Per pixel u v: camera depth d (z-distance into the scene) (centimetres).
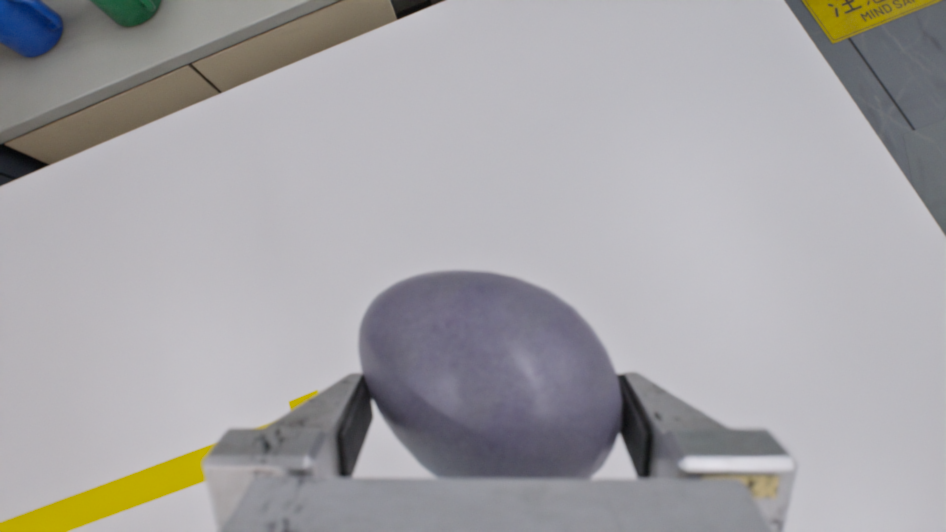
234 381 42.7
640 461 11.8
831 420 36.4
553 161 44.1
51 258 48.0
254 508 8.4
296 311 43.6
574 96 45.5
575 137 44.5
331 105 48.4
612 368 12.7
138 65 66.1
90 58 67.4
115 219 48.2
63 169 50.4
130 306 45.6
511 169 44.4
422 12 49.8
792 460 9.5
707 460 9.6
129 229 47.7
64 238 48.3
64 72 67.4
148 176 48.9
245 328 43.7
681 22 46.0
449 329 11.9
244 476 10.0
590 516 8.1
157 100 71.8
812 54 43.7
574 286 41.2
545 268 41.8
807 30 137.1
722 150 42.5
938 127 126.0
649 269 40.8
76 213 48.9
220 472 9.9
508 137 45.2
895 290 38.1
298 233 45.4
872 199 40.0
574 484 8.8
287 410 41.5
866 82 131.4
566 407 11.2
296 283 44.2
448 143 45.8
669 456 10.1
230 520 8.2
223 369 43.0
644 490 8.6
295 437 10.5
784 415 36.9
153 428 42.5
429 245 43.6
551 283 41.5
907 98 128.9
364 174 46.1
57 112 67.0
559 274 41.6
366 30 74.1
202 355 43.6
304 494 8.7
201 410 42.4
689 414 11.7
